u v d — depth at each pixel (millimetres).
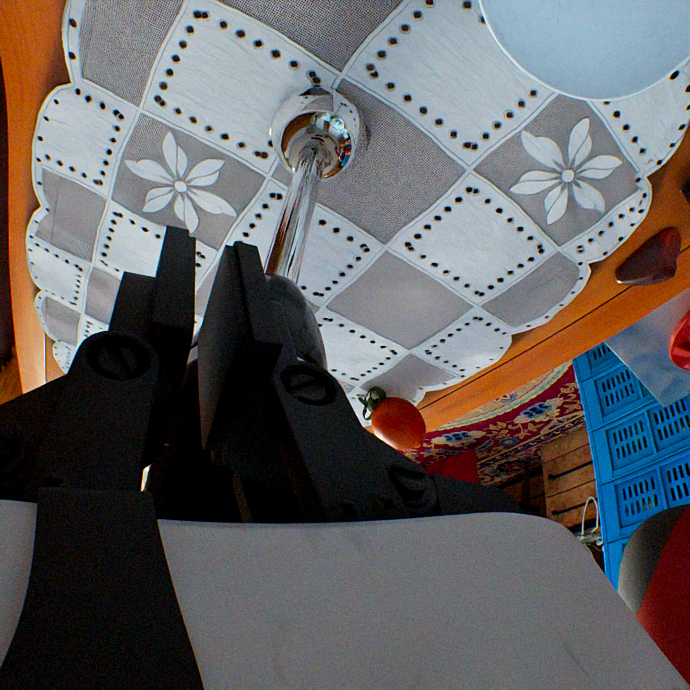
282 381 69
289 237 186
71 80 230
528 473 1897
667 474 638
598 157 256
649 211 285
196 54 224
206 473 103
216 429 78
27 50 216
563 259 339
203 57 226
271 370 72
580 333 412
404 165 287
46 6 198
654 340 518
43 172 291
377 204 312
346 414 65
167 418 64
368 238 339
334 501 50
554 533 50
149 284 81
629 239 311
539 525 51
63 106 244
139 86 241
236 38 216
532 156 265
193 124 264
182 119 261
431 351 449
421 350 448
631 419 762
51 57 219
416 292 387
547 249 329
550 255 333
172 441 111
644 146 241
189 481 101
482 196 297
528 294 371
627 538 644
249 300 76
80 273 385
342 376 501
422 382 504
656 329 499
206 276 384
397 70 230
